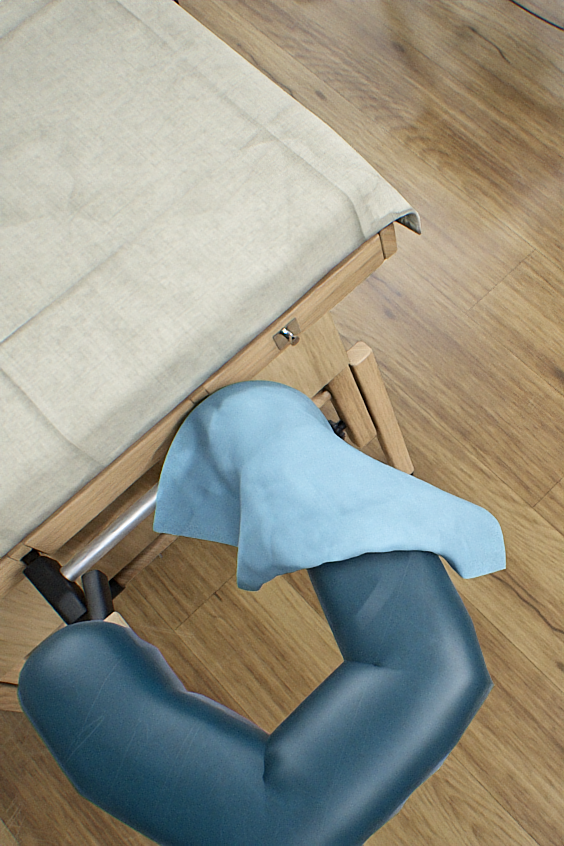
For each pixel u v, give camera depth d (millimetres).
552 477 1286
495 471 1294
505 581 1239
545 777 1149
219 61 678
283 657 1222
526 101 1517
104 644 522
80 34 699
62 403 588
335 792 482
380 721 492
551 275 1399
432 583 523
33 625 785
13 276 625
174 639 1240
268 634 1234
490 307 1386
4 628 753
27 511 587
